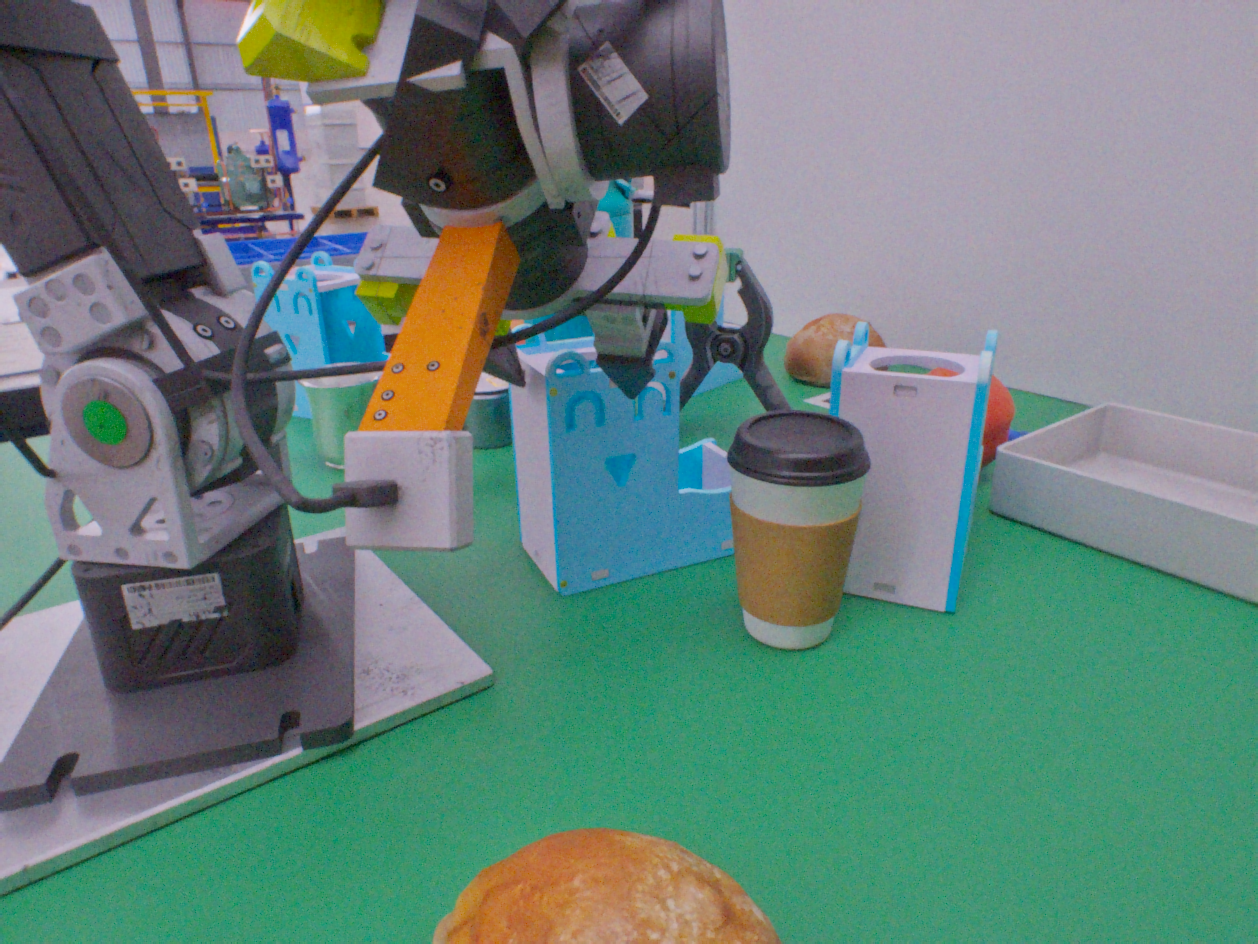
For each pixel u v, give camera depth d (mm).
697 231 1088
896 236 877
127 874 301
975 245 810
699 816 319
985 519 551
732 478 400
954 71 788
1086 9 689
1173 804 322
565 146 267
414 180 290
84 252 314
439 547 252
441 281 294
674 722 370
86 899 292
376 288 384
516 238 317
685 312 364
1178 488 580
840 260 942
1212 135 641
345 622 416
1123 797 325
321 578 458
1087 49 695
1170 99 657
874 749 352
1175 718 367
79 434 330
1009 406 580
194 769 333
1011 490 541
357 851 308
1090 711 372
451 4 252
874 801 325
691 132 265
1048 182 743
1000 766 341
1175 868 295
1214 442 576
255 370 350
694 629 437
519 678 402
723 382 844
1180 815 317
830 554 390
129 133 341
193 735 341
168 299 348
